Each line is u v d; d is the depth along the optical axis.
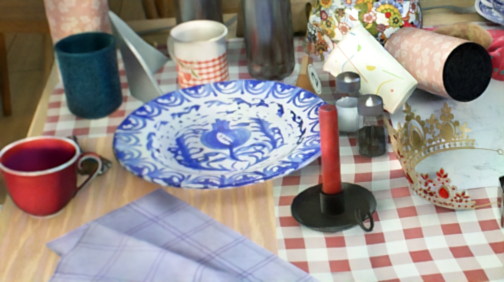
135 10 3.747
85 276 1.043
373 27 1.439
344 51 1.334
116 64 1.344
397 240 1.109
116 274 1.047
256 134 1.299
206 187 1.147
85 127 1.342
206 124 1.324
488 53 1.340
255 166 1.226
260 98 1.361
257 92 1.371
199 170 1.219
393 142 1.190
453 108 1.387
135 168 1.181
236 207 1.166
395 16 1.443
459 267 1.064
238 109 1.354
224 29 1.396
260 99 1.360
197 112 1.341
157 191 1.194
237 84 1.384
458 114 1.371
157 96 1.373
